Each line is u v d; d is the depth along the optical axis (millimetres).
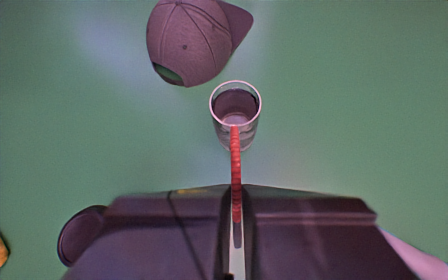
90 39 446
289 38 421
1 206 317
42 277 278
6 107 388
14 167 340
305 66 392
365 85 370
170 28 310
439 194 294
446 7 434
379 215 288
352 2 453
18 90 402
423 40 403
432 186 299
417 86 364
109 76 405
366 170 312
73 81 404
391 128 336
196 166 327
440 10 431
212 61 355
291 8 454
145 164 332
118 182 323
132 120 364
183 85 384
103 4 489
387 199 295
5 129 369
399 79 371
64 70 416
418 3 442
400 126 337
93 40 445
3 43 454
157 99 379
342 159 320
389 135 332
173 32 310
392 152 321
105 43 439
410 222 282
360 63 389
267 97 369
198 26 313
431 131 331
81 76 408
